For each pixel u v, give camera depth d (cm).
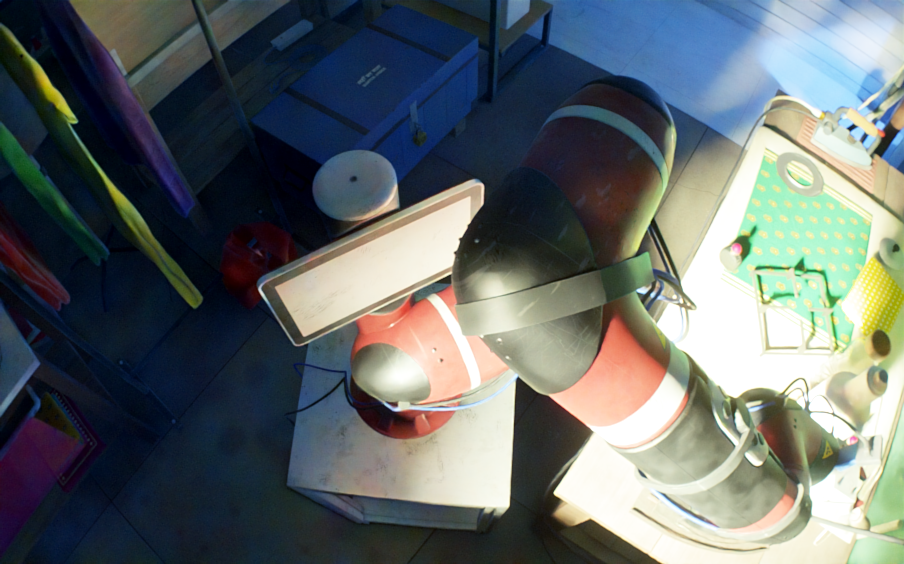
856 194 121.9
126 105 100.8
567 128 38.6
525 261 33.9
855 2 217.7
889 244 112.9
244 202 227.6
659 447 38.7
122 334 201.1
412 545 166.0
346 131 185.7
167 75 160.7
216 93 234.6
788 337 104.8
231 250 200.8
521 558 163.0
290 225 221.4
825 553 85.9
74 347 184.5
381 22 213.4
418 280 71.8
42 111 102.1
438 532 167.8
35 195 89.7
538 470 176.1
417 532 167.9
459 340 72.0
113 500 170.7
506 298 34.1
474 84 227.7
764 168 125.2
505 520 168.9
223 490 174.0
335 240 58.1
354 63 201.9
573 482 97.1
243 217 224.1
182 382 191.9
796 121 137.3
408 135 207.7
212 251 217.1
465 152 235.7
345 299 66.8
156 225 224.3
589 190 35.8
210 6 159.1
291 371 193.6
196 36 161.3
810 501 47.2
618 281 35.4
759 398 58.2
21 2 251.7
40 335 188.3
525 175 37.2
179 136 223.5
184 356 196.6
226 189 231.2
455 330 72.2
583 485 96.7
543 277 33.8
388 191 54.6
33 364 114.8
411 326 73.4
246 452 180.3
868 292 105.9
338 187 54.7
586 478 97.3
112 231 214.8
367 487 99.9
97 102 124.0
